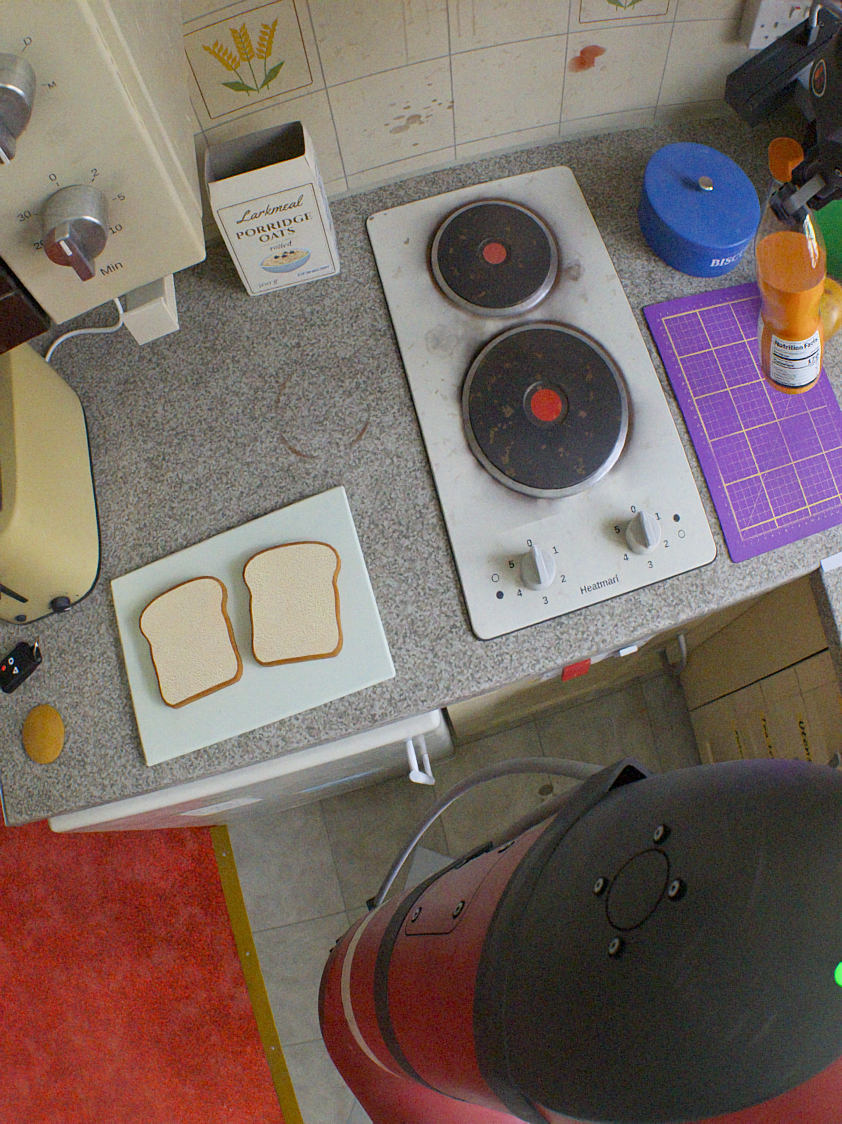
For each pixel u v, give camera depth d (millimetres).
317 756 861
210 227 938
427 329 898
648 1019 145
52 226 343
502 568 827
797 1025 120
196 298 945
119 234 395
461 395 875
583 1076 158
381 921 357
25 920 1635
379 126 865
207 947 1598
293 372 906
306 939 1588
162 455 898
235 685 819
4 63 254
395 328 902
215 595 830
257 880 1625
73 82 289
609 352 873
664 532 821
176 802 866
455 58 790
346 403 891
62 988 1591
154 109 361
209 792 864
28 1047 1558
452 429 867
